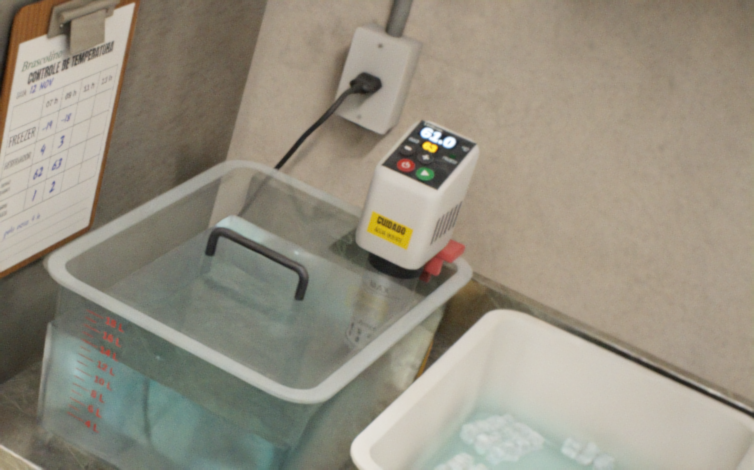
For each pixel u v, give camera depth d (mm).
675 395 1844
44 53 1701
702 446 1845
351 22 2134
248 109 2255
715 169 1954
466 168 1844
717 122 1935
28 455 1783
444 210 1840
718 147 1944
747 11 1878
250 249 1779
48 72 1724
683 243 2002
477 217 2131
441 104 2107
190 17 1968
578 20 1981
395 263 1859
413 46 2073
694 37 1917
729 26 1893
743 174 1939
